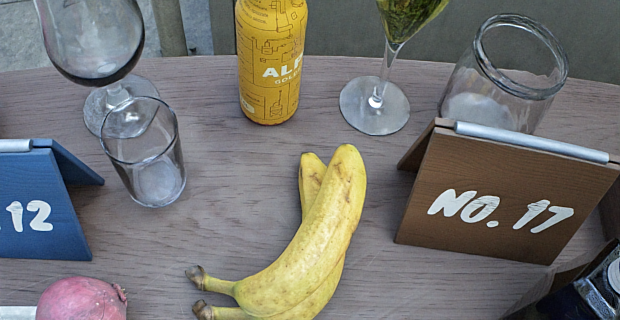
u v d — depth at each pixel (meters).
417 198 0.442
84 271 0.488
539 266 0.499
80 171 0.449
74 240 0.460
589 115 0.540
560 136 0.532
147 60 0.538
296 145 0.519
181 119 0.523
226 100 0.528
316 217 0.430
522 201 0.427
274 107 0.490
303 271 0.421
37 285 0.484
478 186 0.420
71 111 0.524
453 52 1.173
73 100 0.526
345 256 0.496
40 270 0.487
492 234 0.469
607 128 0.537
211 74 0.535
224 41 1.152
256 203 0.505
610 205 0.491
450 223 0.464
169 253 0.493
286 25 0.391
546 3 0.987
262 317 0.461
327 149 0.519
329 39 1.149
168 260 0.492
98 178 0.485
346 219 0.430
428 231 0.477
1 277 0.485
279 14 0.383
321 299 0.459
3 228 0.447
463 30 1.098
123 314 0.441
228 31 1.120
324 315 0.484
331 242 0.424
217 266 0.492
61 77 0.533
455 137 0.380
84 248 0.470
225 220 0.501
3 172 0.385
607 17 0.998
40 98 0.527
